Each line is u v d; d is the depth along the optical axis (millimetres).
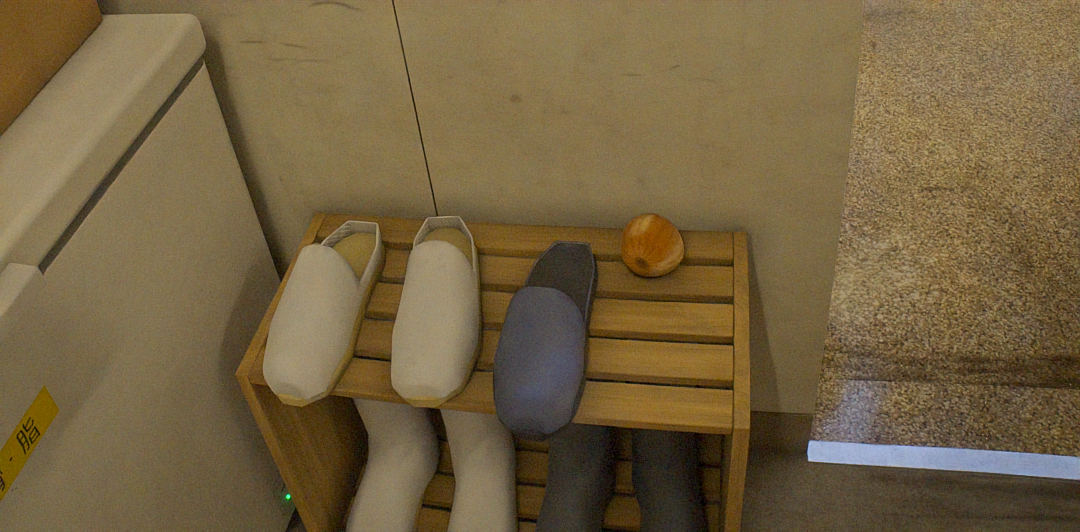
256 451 1269
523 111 1155
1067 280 1506
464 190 1250
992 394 1353
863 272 1635
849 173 1872
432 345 998
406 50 1156
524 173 1206
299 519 1413
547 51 1100
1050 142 1812
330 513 1303
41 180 891
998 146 1839
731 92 1059
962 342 1451
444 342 1002
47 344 866
